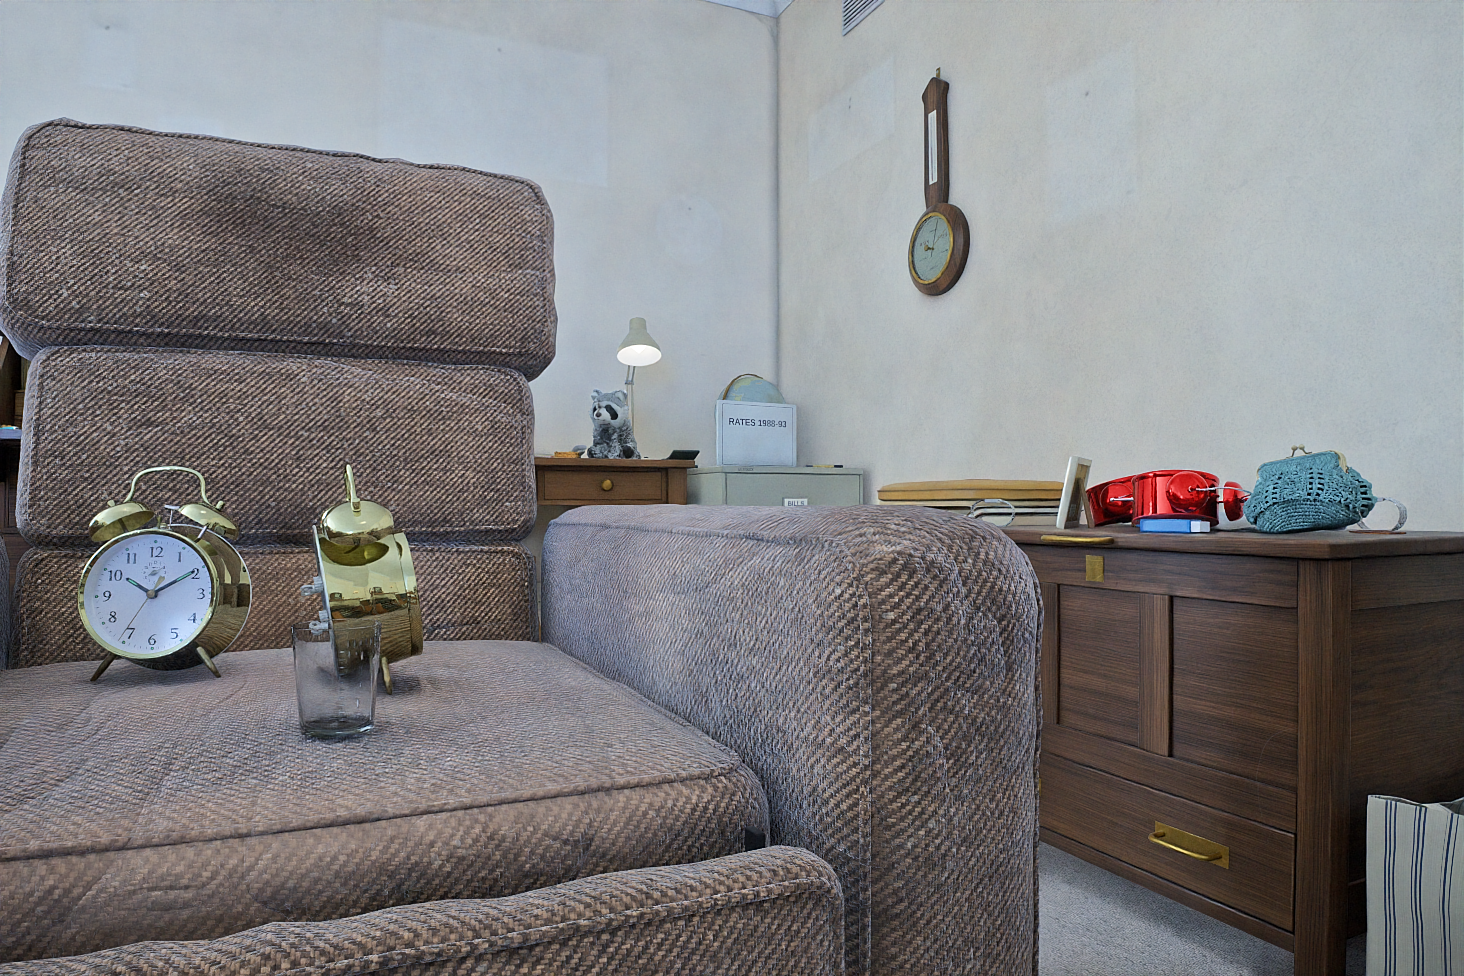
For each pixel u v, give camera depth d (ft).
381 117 9.377
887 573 1.638
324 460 3.227
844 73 9.852
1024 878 1.719
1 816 1.327
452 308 3.504
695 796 1.650
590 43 10.320
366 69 9.321
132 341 3.099
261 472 3.135
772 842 1.830
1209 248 5.783
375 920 1.248
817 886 1.459
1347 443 4.977
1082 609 4.577
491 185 3.683
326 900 1.370
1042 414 7.148
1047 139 7.095
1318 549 3.368
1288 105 5.278
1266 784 3.641
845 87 9.833
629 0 10.522
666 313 10.643
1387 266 4.774
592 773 1.640
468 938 1.250
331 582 2.043
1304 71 5.183
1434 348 4.561
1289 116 5.274
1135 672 4.270
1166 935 4.108
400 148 9.452
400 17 9.466
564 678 2.418
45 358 2.985
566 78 10.198
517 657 2.640
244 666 2.458
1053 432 7.039
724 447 9.205
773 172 11.256
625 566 2.707
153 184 3.134
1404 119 4.679
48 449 2.935
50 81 8.156
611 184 10.395
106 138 3.122
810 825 1.712
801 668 1.749
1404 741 3.637
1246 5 5.514
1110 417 6.528
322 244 3.329
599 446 8.892
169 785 1.481
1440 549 3.653
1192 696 3.983
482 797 1.527
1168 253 6.072
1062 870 4.888
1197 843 3.910
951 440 8.175
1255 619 3.713
